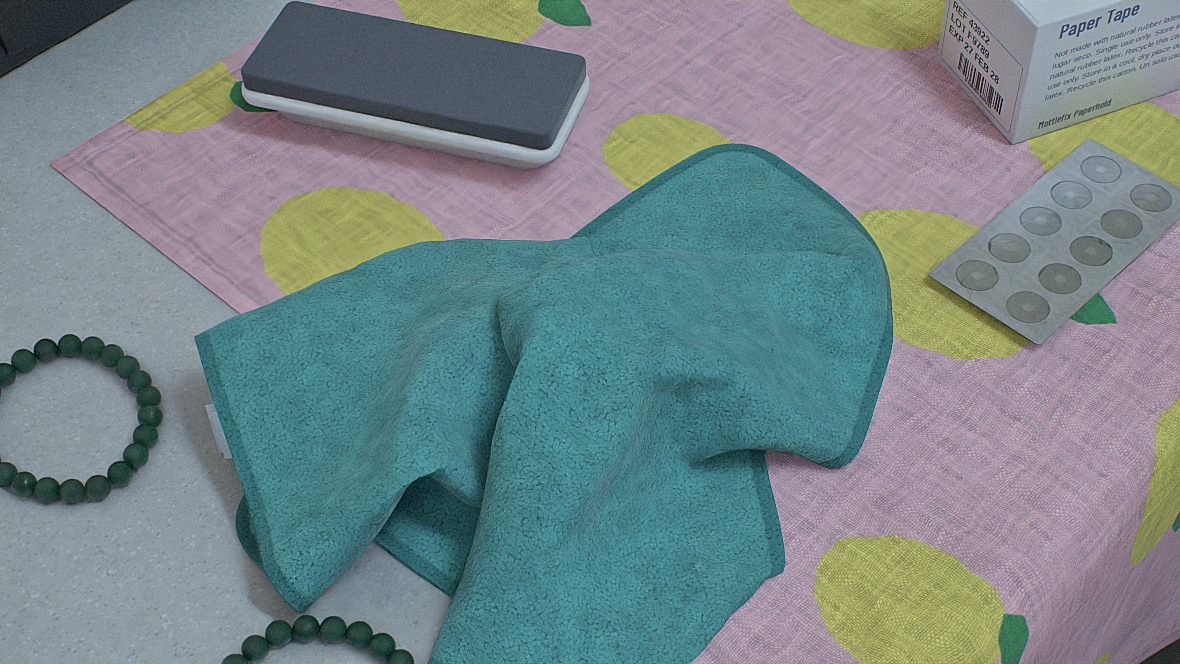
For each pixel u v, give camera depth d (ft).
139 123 2.179
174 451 1.837
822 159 2.109
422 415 1.682
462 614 1.640
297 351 1.785
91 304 1.980
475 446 1.716
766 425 1.736
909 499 1.772
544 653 1.624
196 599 1.714
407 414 1.687
